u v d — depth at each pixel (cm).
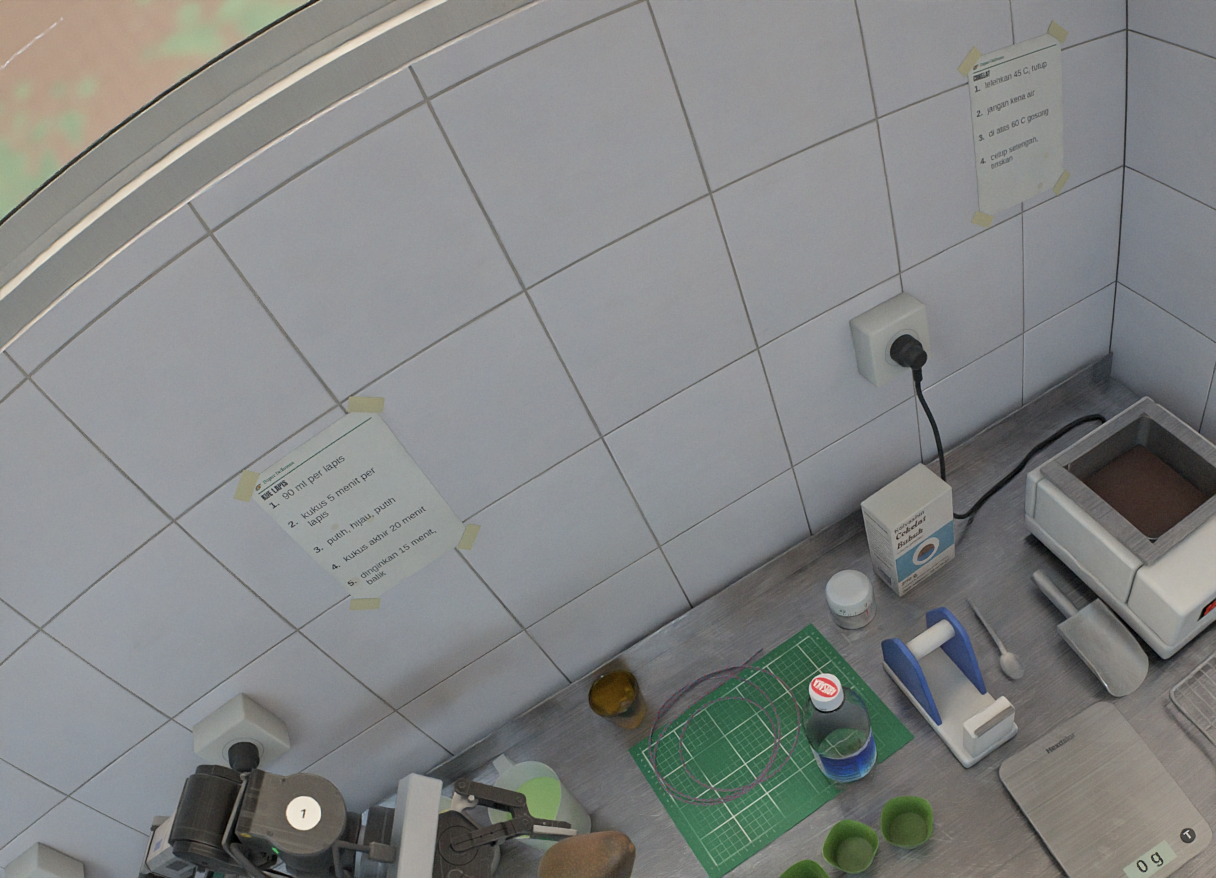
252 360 60.6
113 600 67.1
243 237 53.4
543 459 83.6
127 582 66.8
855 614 103.9
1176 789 81.9
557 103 58.7
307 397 65.6
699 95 63.7
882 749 96.3
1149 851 79.1
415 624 90.0
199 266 52.9
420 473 77.0
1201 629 90.5
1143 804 82.2
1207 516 87.0
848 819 88.7
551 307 72.0
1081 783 85.7
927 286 92.5
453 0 50.2
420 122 54.5
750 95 65.8
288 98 49.4
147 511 63.7
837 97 69.6
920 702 95.2
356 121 52.0
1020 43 72.9
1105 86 81.9
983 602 104.1
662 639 110.4
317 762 96.8
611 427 85.1
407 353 67.9
